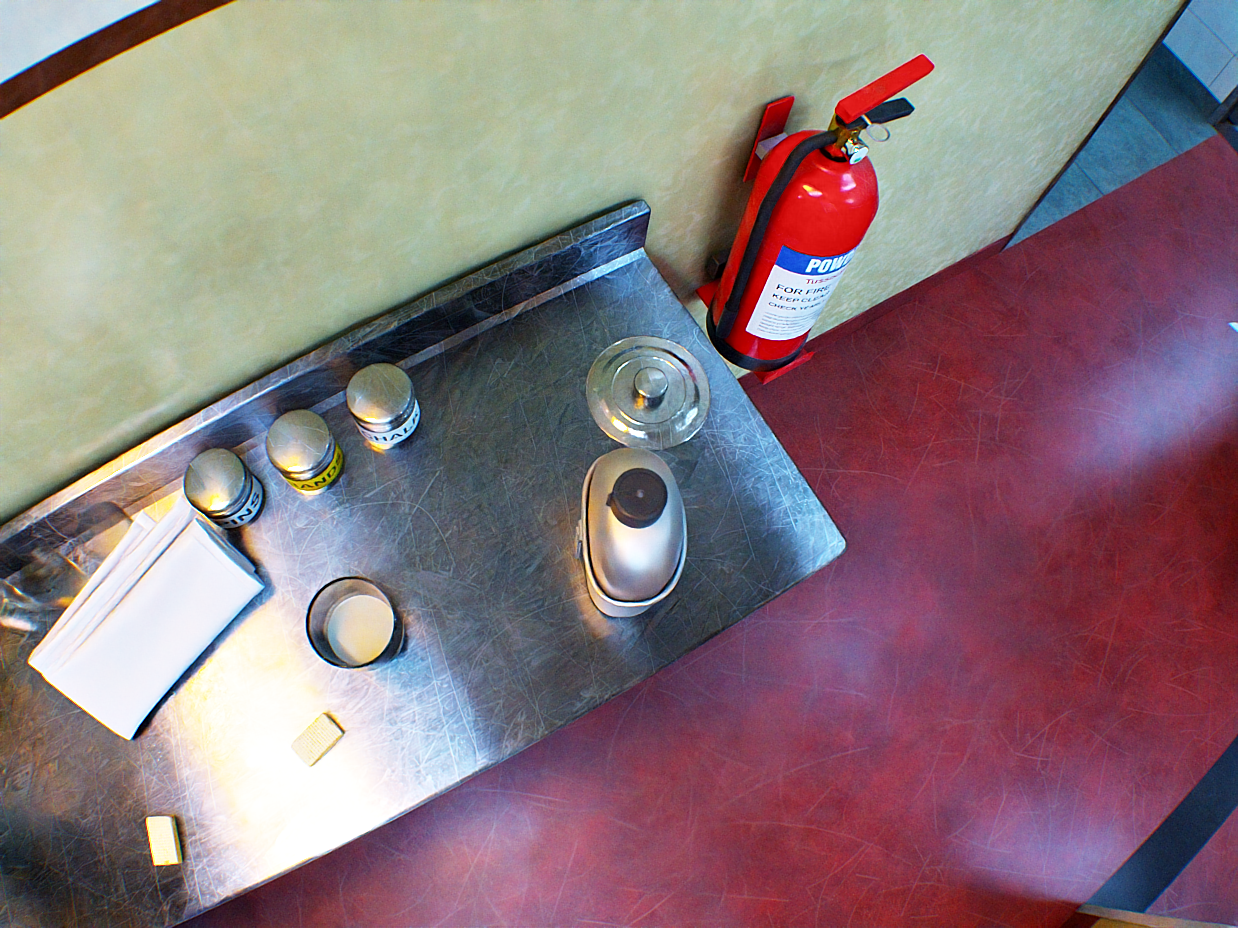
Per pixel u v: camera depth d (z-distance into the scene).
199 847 0.697
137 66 0.432
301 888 1.415
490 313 0.913
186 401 0.770
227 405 0.784
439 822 1.491
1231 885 1.494
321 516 0.832
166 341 0.677
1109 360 2.002
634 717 1.596
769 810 1.543
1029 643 1.702
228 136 0.530
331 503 0.838
